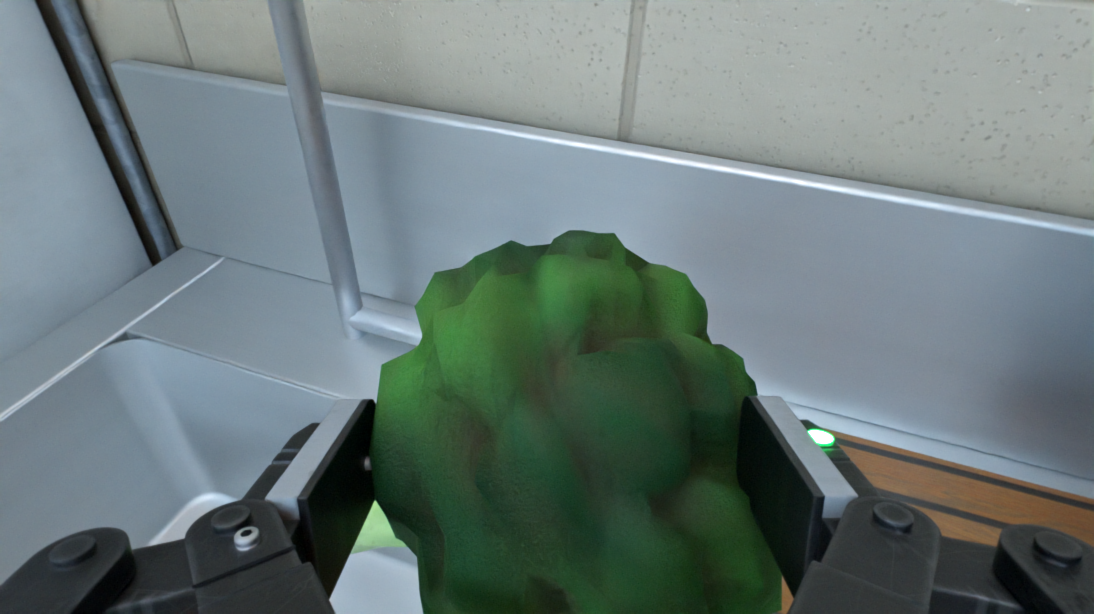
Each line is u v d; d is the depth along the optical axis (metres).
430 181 0.509
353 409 0.122
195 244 0.664
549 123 0.467
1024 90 0.354
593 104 0.446
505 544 0.110
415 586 0.620
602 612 0.107
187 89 0.540
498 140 0.465
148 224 0.674
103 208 0.644
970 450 0.482
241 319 0.581
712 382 0.132
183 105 0.553
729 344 0.501
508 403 0.115
